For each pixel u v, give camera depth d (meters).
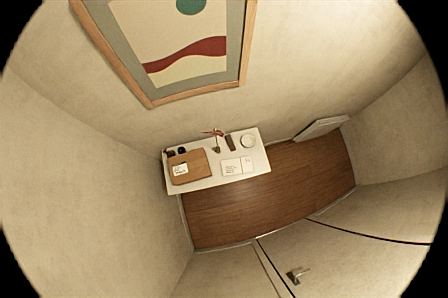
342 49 0.308
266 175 1.695
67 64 0.150
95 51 0.185
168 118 0.653
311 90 0.649
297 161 1.726
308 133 1.334
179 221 1.369
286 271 0.640
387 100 0.673
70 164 0.308
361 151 1.386
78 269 0.143
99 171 0.488
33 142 0.122
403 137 0.510
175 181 0.817
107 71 0.270
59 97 0.215
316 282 0.387
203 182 0.919
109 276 0.262
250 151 0.967
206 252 1.344
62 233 0.165
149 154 1.070
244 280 0.688
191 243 1.431
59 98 0.218
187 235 1.411
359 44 0.240
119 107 0.446
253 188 1.658
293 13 0.209
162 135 0.812
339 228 0.819
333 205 1.403
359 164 1.455
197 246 1.468
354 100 0.847
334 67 0.437
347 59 0.361
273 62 0.425
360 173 1.437
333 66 0.430
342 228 0.774
